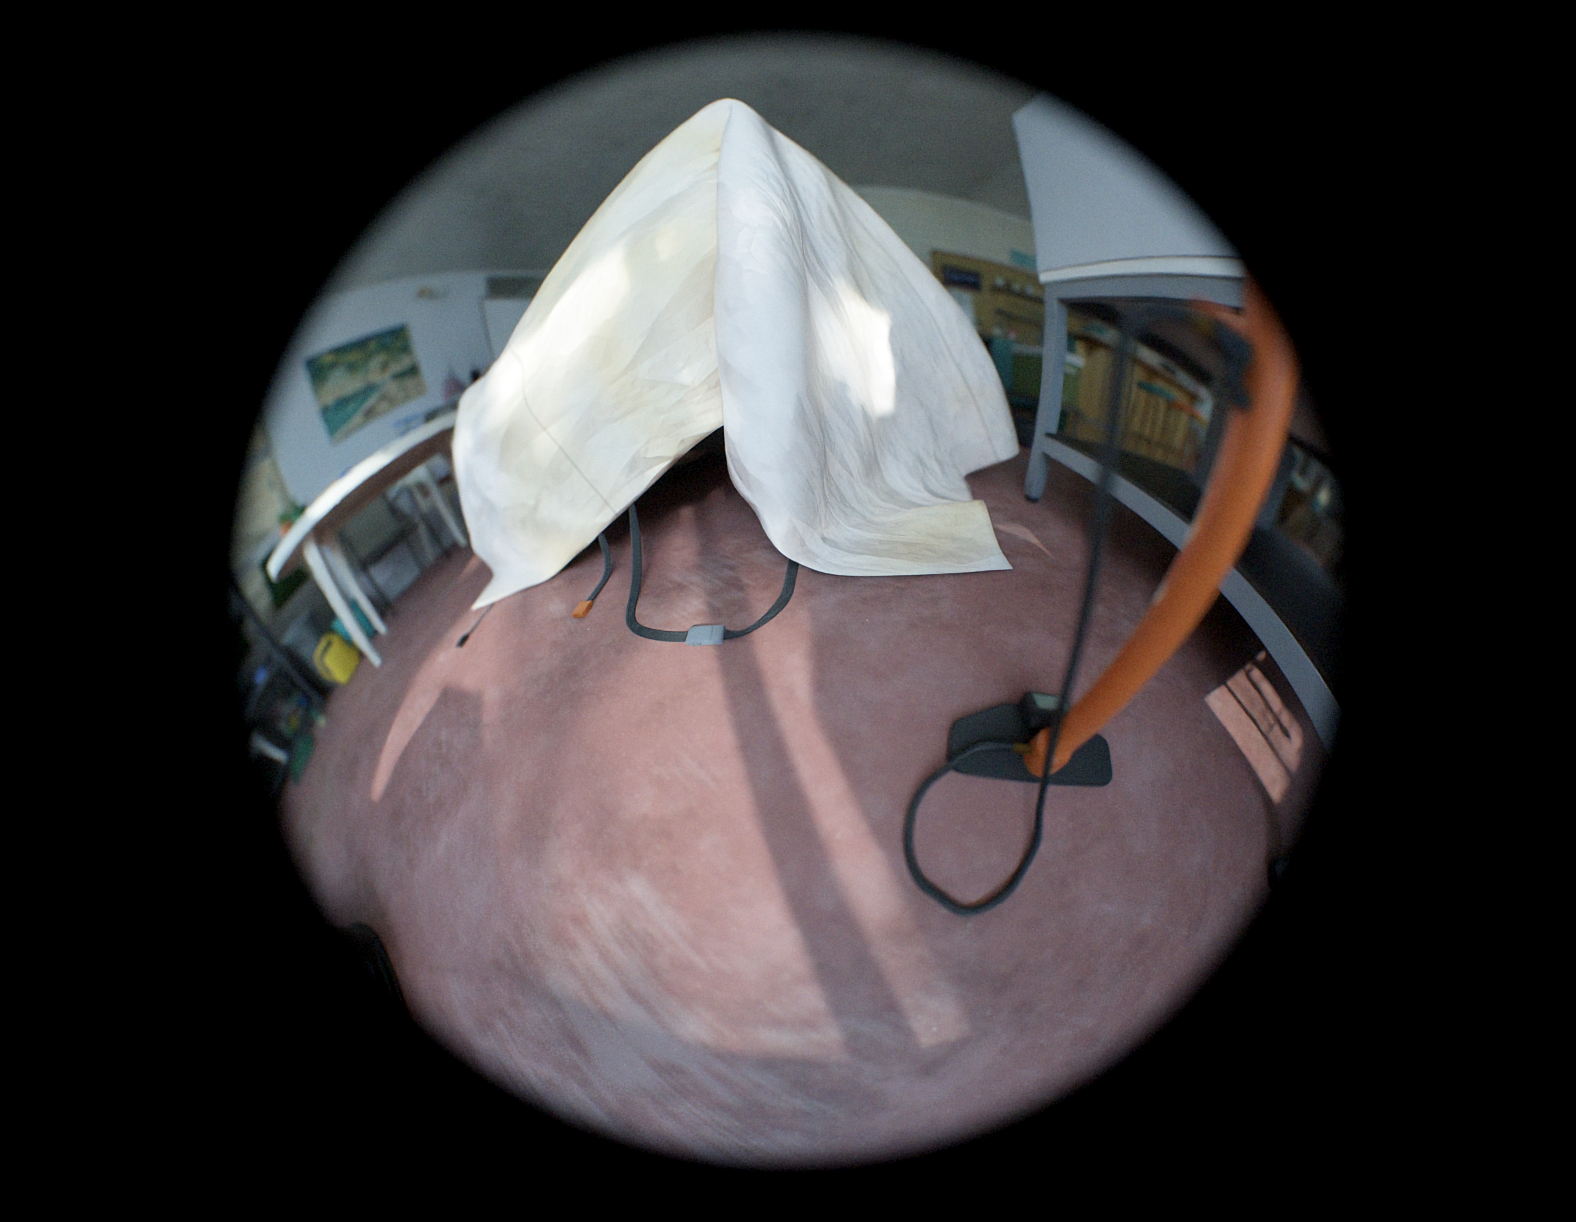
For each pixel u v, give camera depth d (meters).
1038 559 0.569
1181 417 1.164
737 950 0.178
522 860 0.222
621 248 0.270
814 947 0.178
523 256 1.199
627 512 1.049
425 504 1.237
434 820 0.218
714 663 0.471
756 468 0.462
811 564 0.583
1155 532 0.608
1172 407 0.947
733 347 0.368
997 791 0.267
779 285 0.315
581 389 0.447
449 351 1.129
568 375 0.420
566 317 0.351
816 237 0.365
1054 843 0.198
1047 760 0.197
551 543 0.719
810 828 0.279
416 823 0.197
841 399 0.573
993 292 2.160
